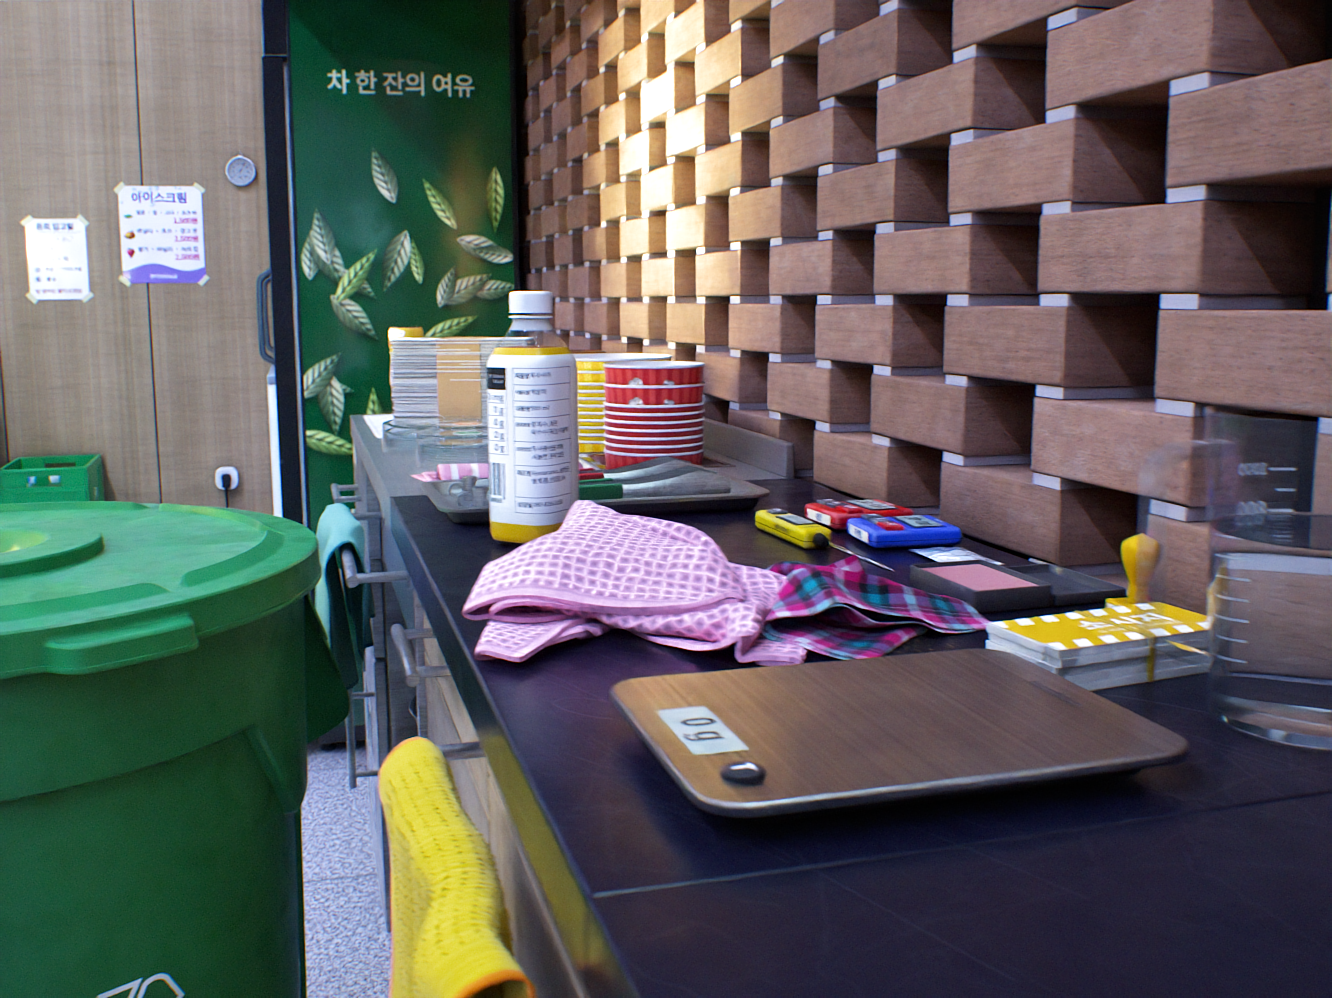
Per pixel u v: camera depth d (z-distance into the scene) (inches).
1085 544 38.49
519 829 22.78
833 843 18.95
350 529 63.47
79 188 185.55
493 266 120.76
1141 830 19.27
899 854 18.59
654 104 77.45
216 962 46.27
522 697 26.01
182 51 186.50
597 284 97.56
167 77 186.50
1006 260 42.73
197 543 51.63
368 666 82.89
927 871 17.98
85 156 185.11
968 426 43.29
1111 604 30.95
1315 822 19.44
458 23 116.48
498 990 20.90
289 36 112.73
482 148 118.80
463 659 29.85
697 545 34.82
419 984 21.81
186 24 186.07
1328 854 18.30
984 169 41.08
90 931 41.93
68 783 40.20
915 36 46.74
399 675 75.30
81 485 176.87
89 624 39.34
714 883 17.66
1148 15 32.76
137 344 191.08
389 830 31.16
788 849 18.75
